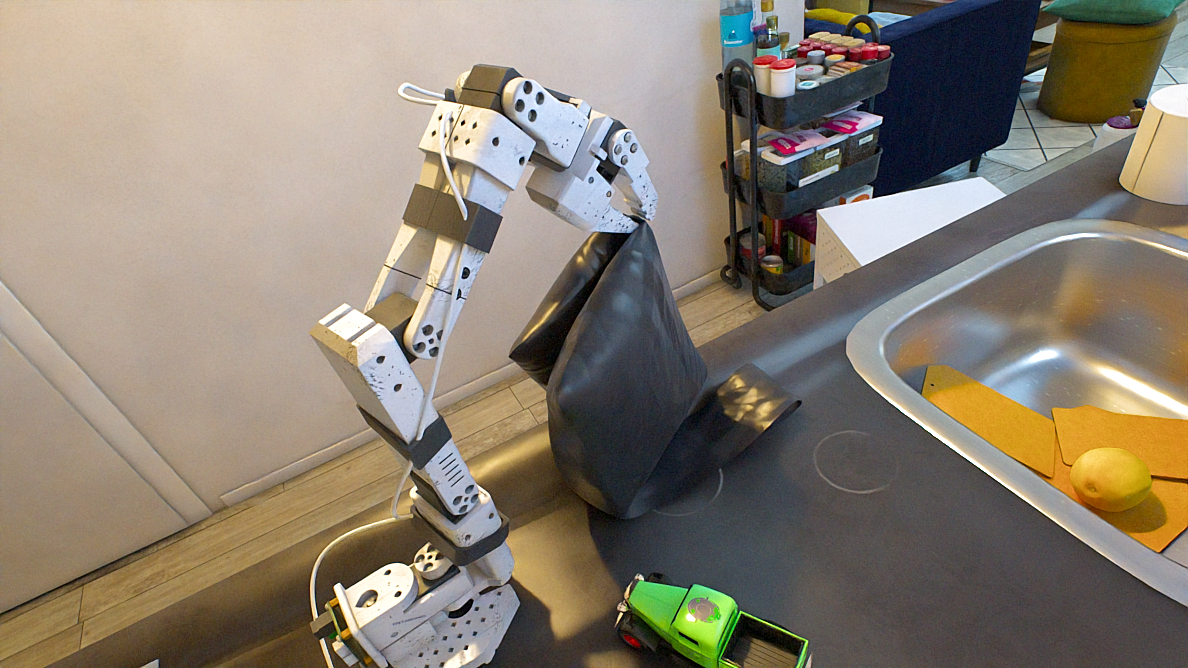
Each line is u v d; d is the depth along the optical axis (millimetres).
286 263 1621
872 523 490
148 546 1828
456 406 2069
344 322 335
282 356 1742
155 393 1636
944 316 697
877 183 2308
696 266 2284
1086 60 2662
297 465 1928
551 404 386
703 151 2042
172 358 1611
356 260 1701
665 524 519
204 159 1425
